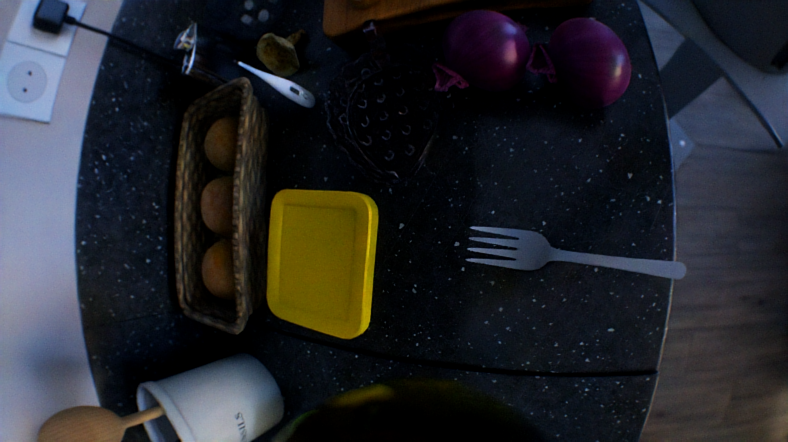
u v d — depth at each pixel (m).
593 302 0.227
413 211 0.290
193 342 0.397
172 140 0.362
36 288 0.186
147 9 0.272
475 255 0.268
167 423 0.269
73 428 0.112
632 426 0.200
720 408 0.685
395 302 0.295
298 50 0.350
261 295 0.340
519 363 0.249
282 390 0.351
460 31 0.201
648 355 0.202
